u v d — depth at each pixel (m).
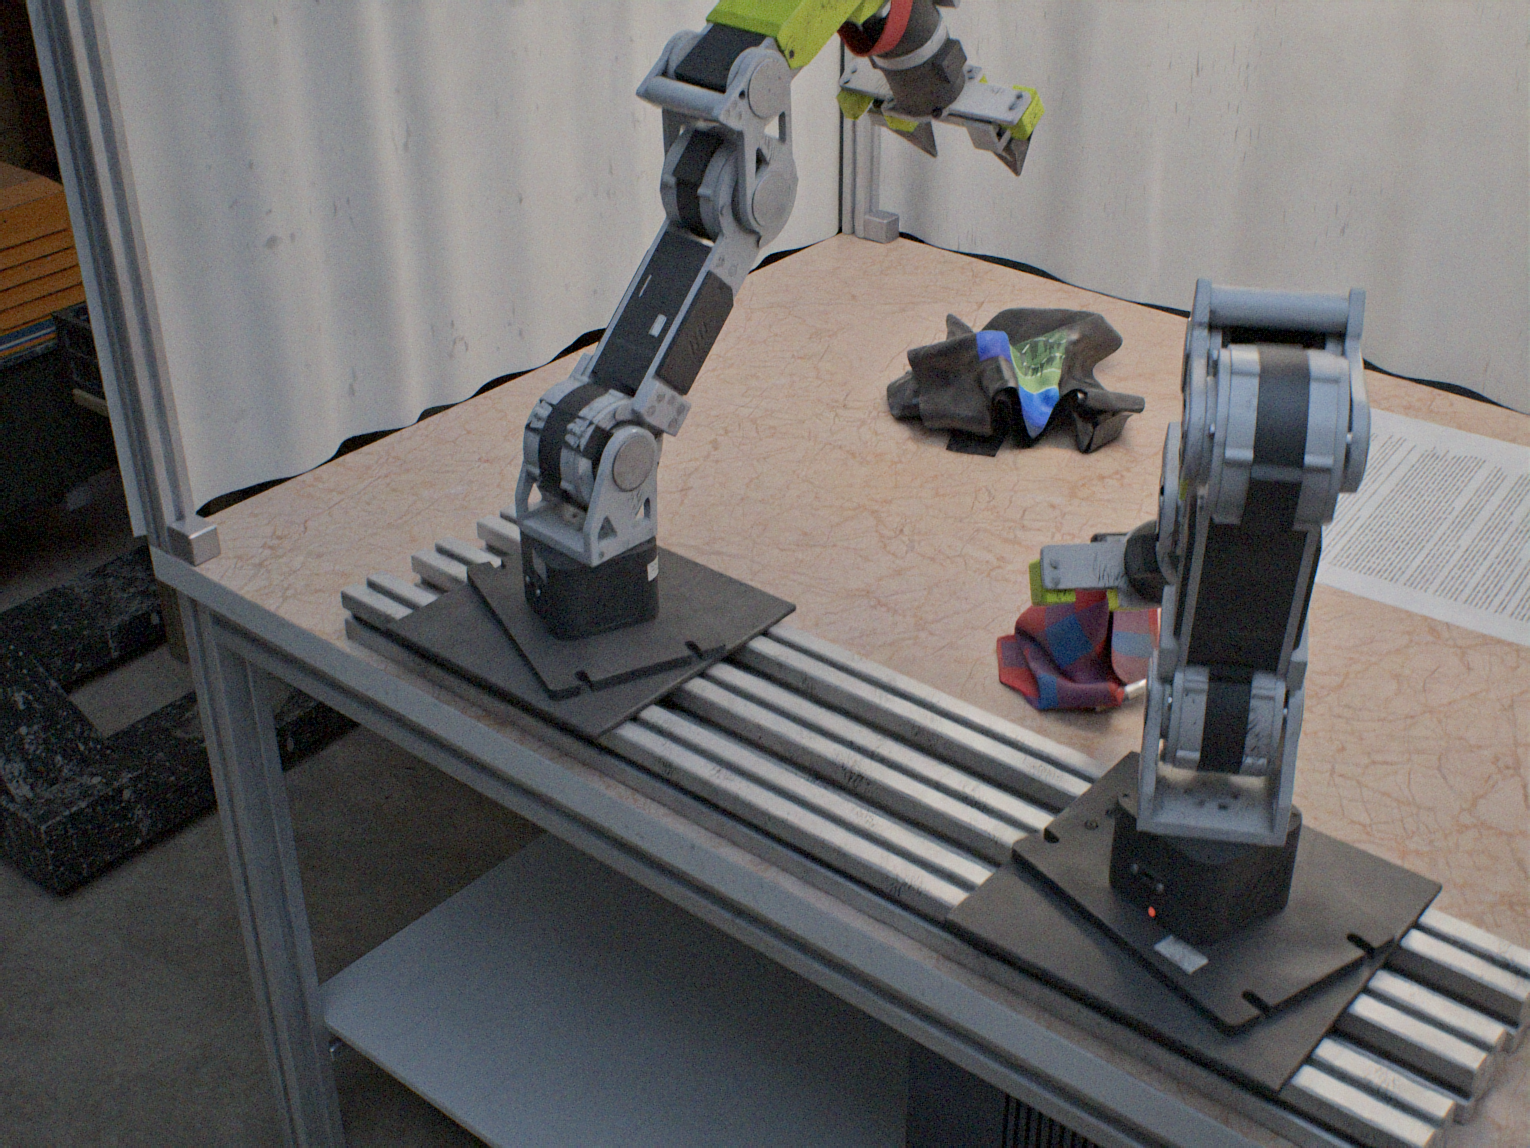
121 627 2.673
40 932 2.237
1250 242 1.843
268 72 1.465
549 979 1.830
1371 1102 0.945
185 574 1.490
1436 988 1.049
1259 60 1.764
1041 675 1.315
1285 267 1.819
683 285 1.258
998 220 2.026
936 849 1.116
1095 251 1.943
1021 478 1.605
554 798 1.274
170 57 1.404
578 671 1.254
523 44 1.658
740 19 1.238
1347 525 1.534
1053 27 1.889
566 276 1.812
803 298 1.946
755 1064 1.734
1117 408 1.627
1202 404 0.846
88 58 1.309
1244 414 0.825
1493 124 1.645
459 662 1.278
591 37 1.735
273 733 1.611
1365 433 0.832
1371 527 1.531
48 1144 1.957
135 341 1.405
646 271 1.279
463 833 2.396
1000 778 1.199
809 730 1.232
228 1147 1.953
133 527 1.517
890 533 1.524
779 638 1.320
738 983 1.825
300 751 2.547
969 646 1.380
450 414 1.713
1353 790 1.231
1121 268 1.930
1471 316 1.729
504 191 1.704
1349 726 1.293
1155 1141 1.052
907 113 1.399
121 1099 2.010
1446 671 1.351
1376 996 1.017
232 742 1.579
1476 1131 0.982
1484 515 1.548
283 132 1.495
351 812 2.433
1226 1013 0.978
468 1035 1.766
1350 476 0.839
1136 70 1.830
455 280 1.684
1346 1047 1.014
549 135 1.730
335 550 1.502
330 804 2.448
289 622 1.413
